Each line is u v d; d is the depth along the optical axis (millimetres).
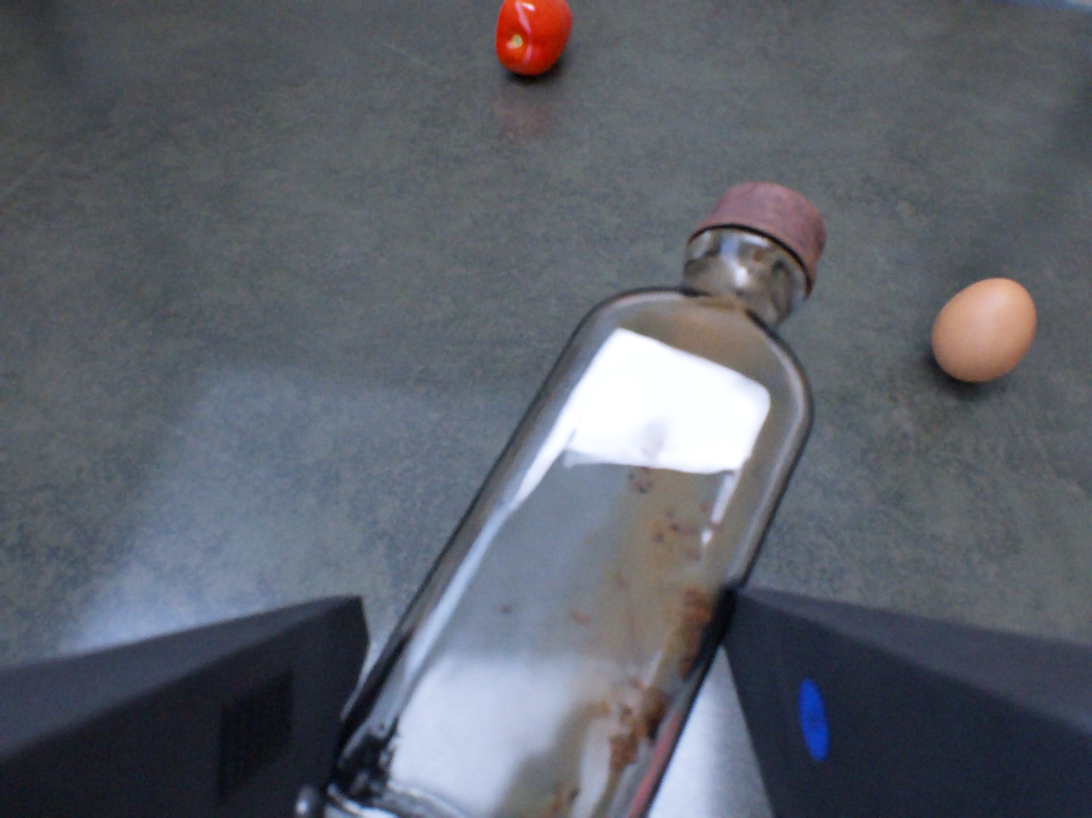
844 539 336
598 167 498
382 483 343
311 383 377
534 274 432
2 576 308
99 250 429
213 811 68
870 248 460
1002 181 509
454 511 336
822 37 622
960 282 445
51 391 367
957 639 71
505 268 434
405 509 336
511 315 412
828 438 370
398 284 423
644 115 539
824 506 346
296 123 514
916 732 62
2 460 342
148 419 359
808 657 87
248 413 364
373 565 319
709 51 599
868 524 341
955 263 455
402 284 423
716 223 149
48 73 538
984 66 604
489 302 417
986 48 623
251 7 610
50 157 479
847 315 423
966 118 555
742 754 279
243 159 486
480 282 426
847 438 371
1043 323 426
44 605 302
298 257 432
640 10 637
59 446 348
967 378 382
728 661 125
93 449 347
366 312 408
